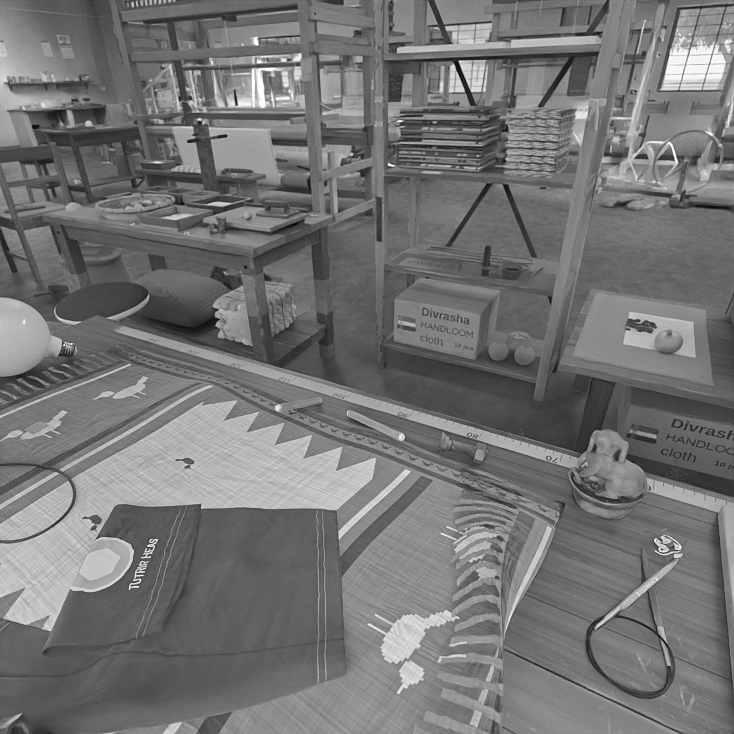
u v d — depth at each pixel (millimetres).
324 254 2176
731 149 7305
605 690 368
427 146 1840
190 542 490
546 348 1900
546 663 386
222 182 4130
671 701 361
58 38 11178
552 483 557
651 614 420
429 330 2168
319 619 416
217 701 352
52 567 471
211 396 705
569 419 1980
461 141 1777
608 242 4067
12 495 556
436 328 2145
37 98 11090
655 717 353
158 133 4685
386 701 363
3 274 3655
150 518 517
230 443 628
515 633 407
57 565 473
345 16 3819
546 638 403
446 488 552
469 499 527
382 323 2226
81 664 389
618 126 7841
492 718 316
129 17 4250
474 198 5656
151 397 718
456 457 598
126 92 12448
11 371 751
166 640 397
